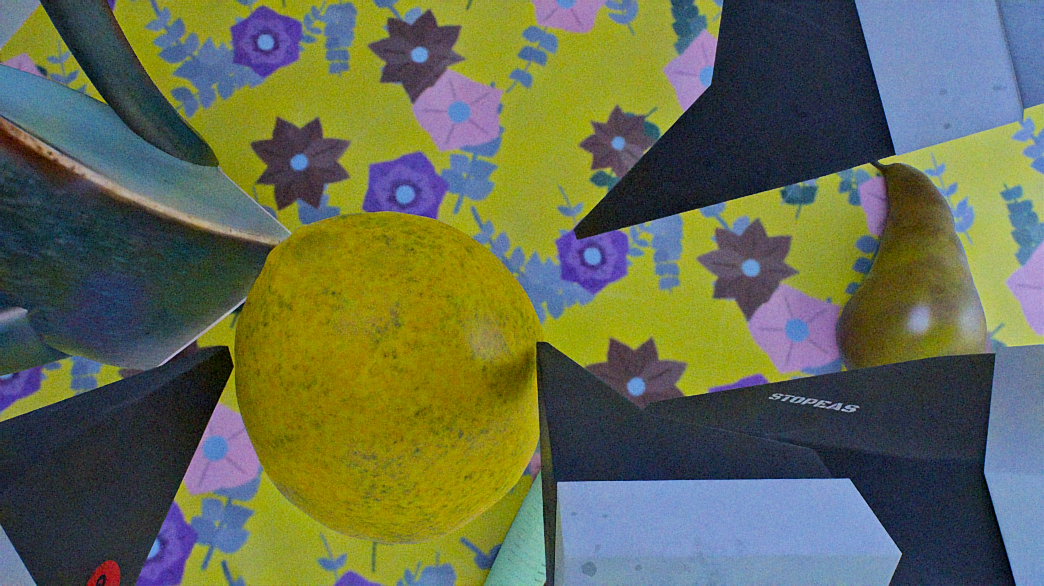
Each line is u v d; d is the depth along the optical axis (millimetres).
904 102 65
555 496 75
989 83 60
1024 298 324
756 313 320
